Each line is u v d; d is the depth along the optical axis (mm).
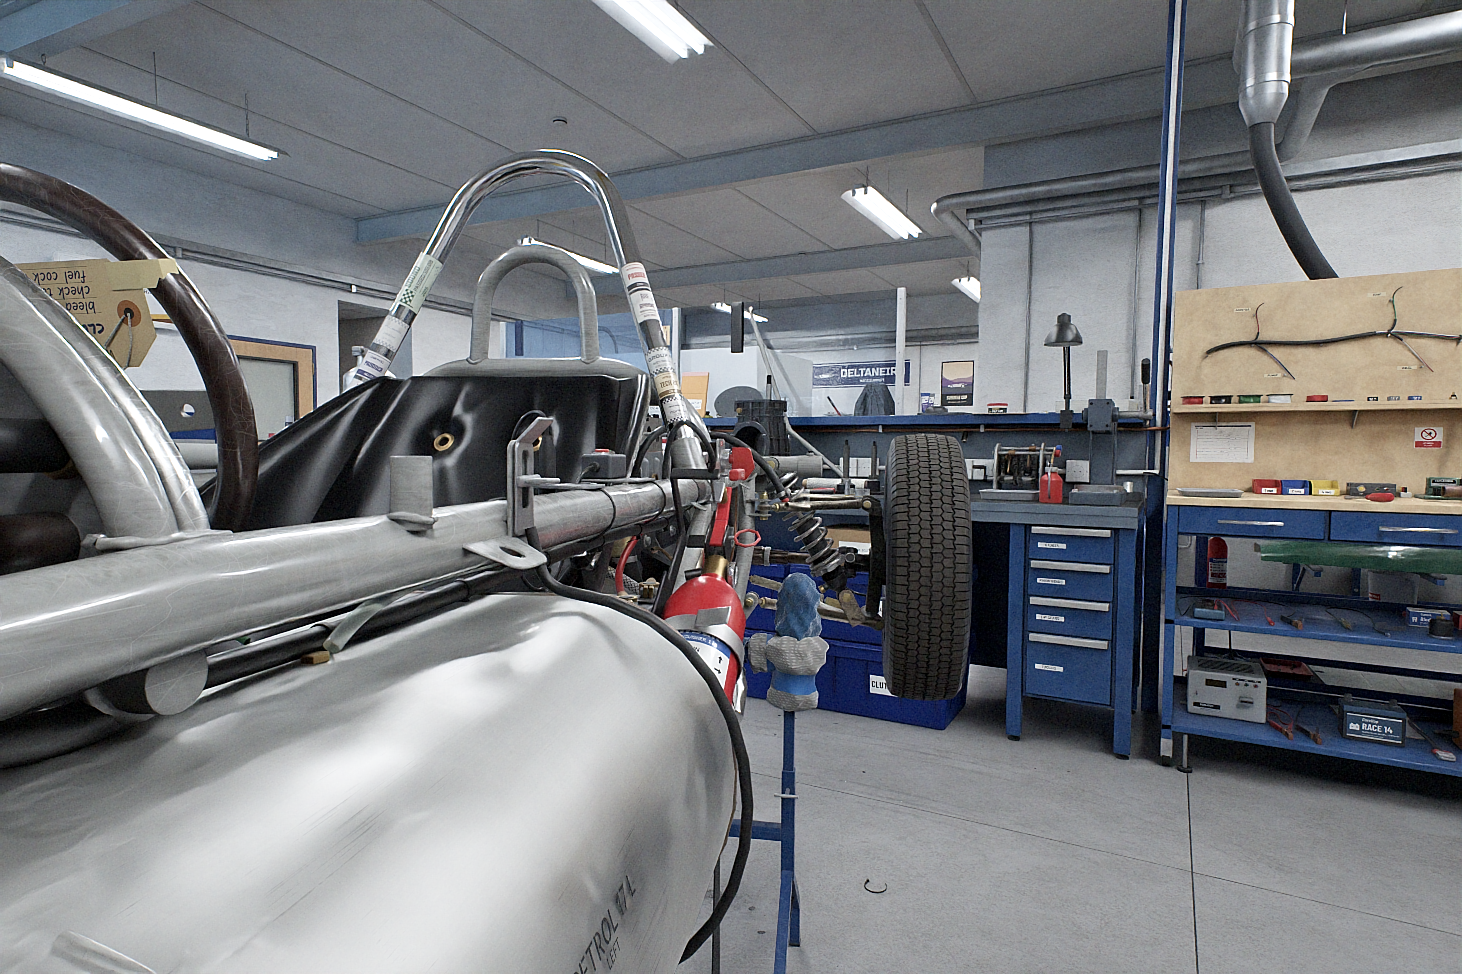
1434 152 4934
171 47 5239
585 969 262
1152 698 3336
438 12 4734
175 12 4821
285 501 1027
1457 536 2383
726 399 4143
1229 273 5500
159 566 260
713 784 462
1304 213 5304
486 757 290
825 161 6475
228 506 503
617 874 306
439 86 5684
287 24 4912
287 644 361
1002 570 3580
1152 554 3315
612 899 296
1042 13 4691
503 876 250
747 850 474
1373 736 2612
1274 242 5381
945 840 2222
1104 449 3082
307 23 4894
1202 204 5505
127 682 270
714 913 479
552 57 5238
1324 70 3886
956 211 8479
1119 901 1943
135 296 468
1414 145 4975
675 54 4376
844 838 2224
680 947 377
